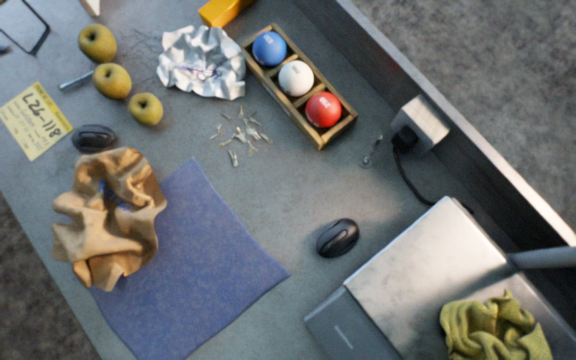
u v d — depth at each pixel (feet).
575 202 5.399
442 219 2.028
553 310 1.970
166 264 2.307
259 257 2.315
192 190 2.422
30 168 2.467
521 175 5.503
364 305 1.919
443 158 2.417
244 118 2.534
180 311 2.238
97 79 2.396
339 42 2.583
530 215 2.032
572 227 5.308
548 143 5.628
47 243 2.342
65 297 2.260
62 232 2.191
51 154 2.491
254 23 2.739
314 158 2.478
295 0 2.721
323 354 2.179
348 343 2.001
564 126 5.697
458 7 6.237
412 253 1.984
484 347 1.773
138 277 2.287
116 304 2.246
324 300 2.255
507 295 1.883
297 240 2.345
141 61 2.664
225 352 2.182
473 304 1.835
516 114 5.748
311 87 2.563
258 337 2.203
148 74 2.637
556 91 5.846
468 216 2.098
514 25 6.149
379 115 2.553
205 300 2.253
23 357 4.892
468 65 5.961
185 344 2.189
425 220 2.027
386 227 2.363
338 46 2.631
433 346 1.868
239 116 2.542
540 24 6.155
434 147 2.424
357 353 1.989
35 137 2.519
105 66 2.426
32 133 2.526
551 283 2.273
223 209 2.390
